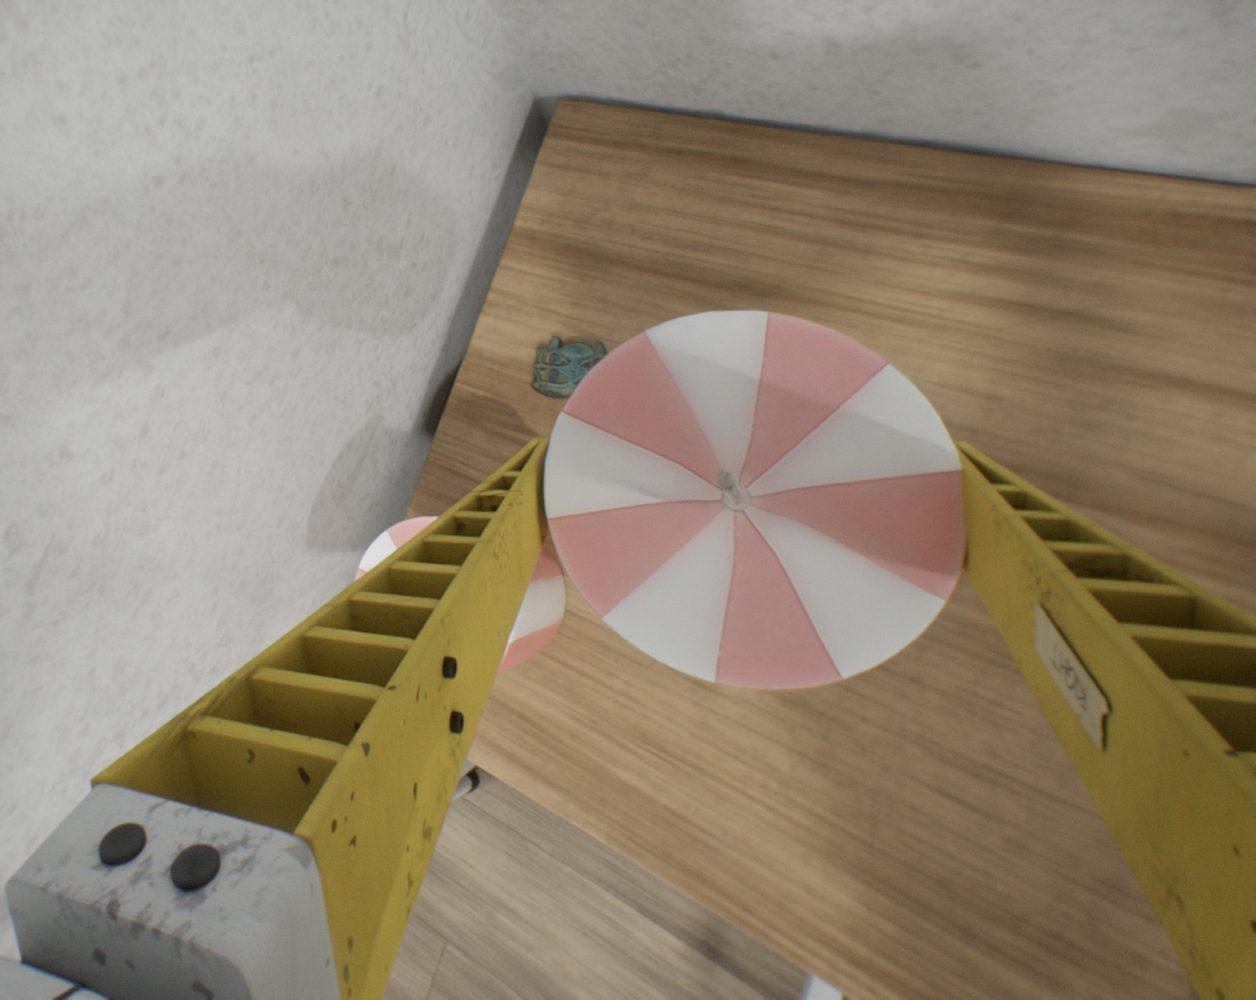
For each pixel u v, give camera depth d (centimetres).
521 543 14.8
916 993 30.1
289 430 35.1
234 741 8.8
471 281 47.6
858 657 13.7
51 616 26.0
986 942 29.6
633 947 100.3
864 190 36.8
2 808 26.7
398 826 8.9
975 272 34.2
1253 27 24.5
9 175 20.1
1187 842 7.3
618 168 42.5
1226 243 30.8
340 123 31.6
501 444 42.1
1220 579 28.9
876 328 35.4
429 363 45.9
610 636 37.6
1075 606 9.2
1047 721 30.1
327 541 41.5
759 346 14.4
